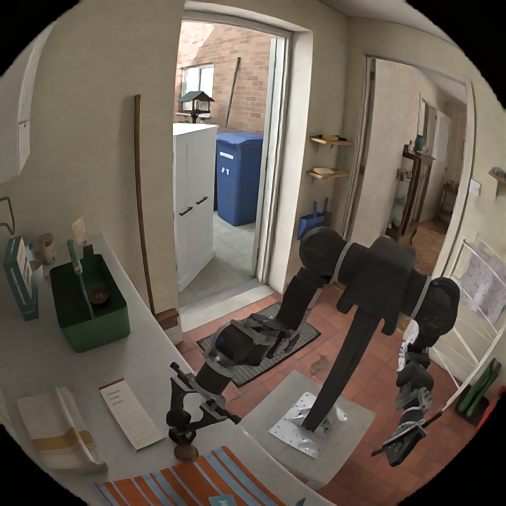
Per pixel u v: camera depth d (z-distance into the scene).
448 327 0.444
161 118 1.161
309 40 1.422
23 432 0.338
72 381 0.556
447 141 3.667
